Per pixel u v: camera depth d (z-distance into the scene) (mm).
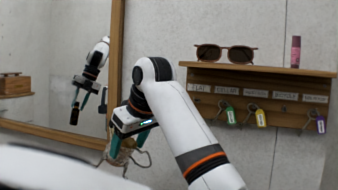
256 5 651
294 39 585
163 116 496
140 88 548
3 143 1010
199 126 474
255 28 658
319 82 603
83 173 133
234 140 701
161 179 782
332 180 820
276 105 642
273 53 649
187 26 715
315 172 637
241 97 669
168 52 739
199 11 701
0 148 130
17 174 112
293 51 588
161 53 746
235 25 673
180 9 717
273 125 649
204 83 698
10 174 111
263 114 636
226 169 429
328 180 825
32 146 135
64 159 135
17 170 114
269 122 652
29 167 117
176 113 486
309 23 613
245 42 669
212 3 687
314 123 615
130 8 766
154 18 744
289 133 652
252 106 661
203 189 424
